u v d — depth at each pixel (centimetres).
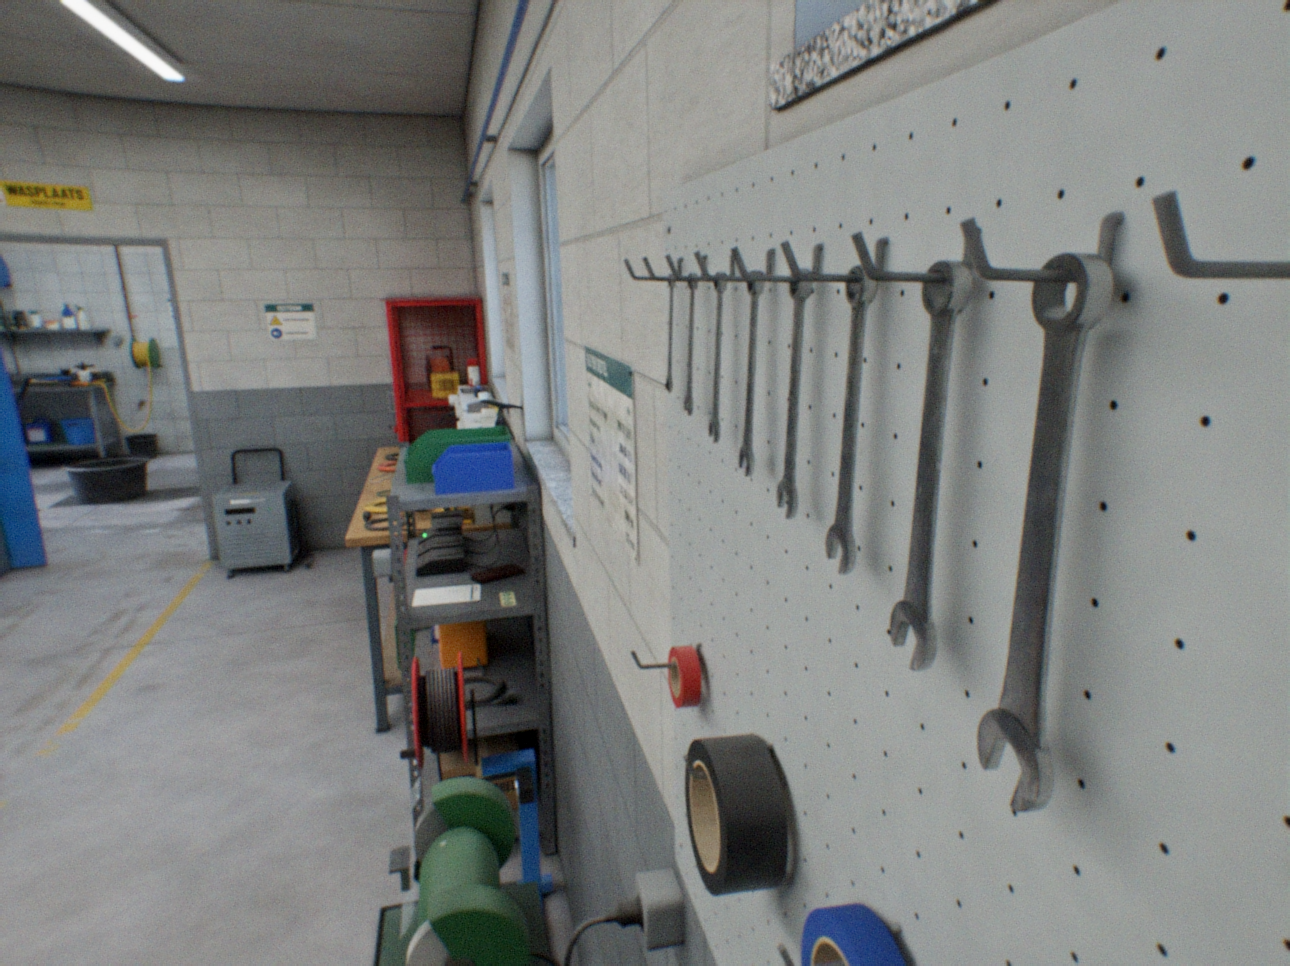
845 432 48.6
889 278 38.2
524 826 245.7
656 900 116.4
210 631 498.6
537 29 194.6
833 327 53.7
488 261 500.6
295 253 595.6
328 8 365.8
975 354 39.7
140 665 458.6
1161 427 30.0
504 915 124.3
